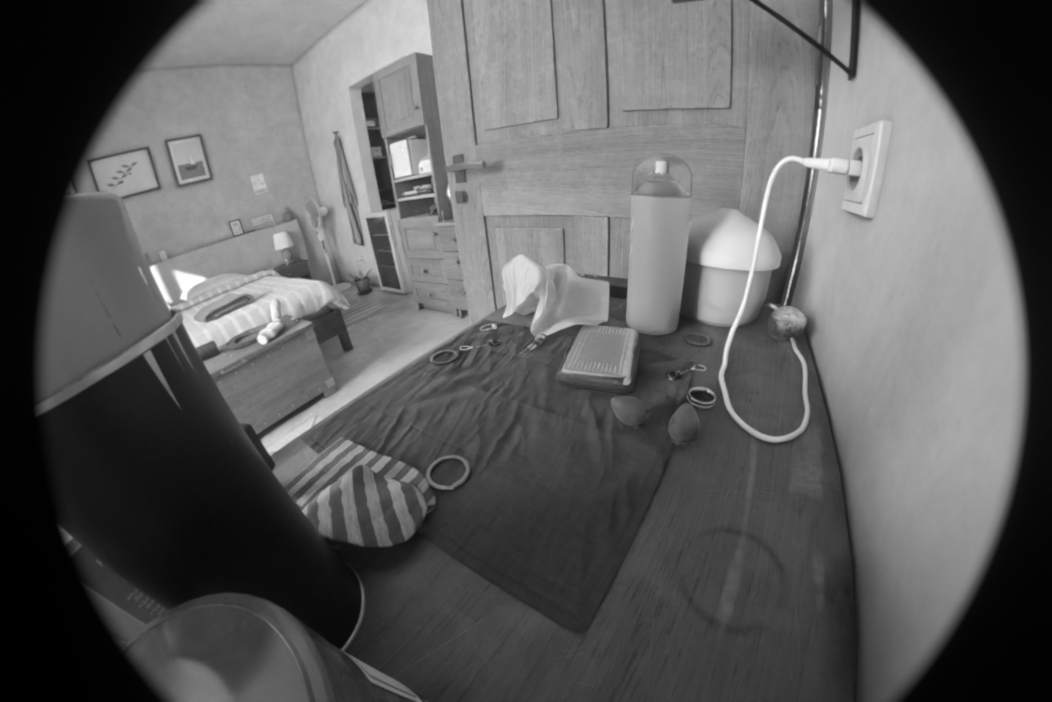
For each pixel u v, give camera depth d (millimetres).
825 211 343
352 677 62
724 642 119
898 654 78
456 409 285
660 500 194
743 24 363
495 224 824
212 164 2439
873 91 184
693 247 359
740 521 173
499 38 560
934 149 113
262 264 3126
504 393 299
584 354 311
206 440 77
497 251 864
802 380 283
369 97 3285
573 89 555
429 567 166
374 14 1968
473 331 420
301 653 52
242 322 1603
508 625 139
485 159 734
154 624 50
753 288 353
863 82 202
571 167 645
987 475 69
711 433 238
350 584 140
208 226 2603
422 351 2181
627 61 482
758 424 240
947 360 105
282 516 105
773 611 126
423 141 2175
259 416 1443
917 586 86
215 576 75
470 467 227
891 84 152
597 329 354
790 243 499
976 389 83
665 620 133
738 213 351
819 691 90
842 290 265
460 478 220
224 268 2784
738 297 359
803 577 136
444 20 582
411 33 1941
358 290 3487
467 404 291
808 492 180
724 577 146
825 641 107
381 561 169
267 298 1882
